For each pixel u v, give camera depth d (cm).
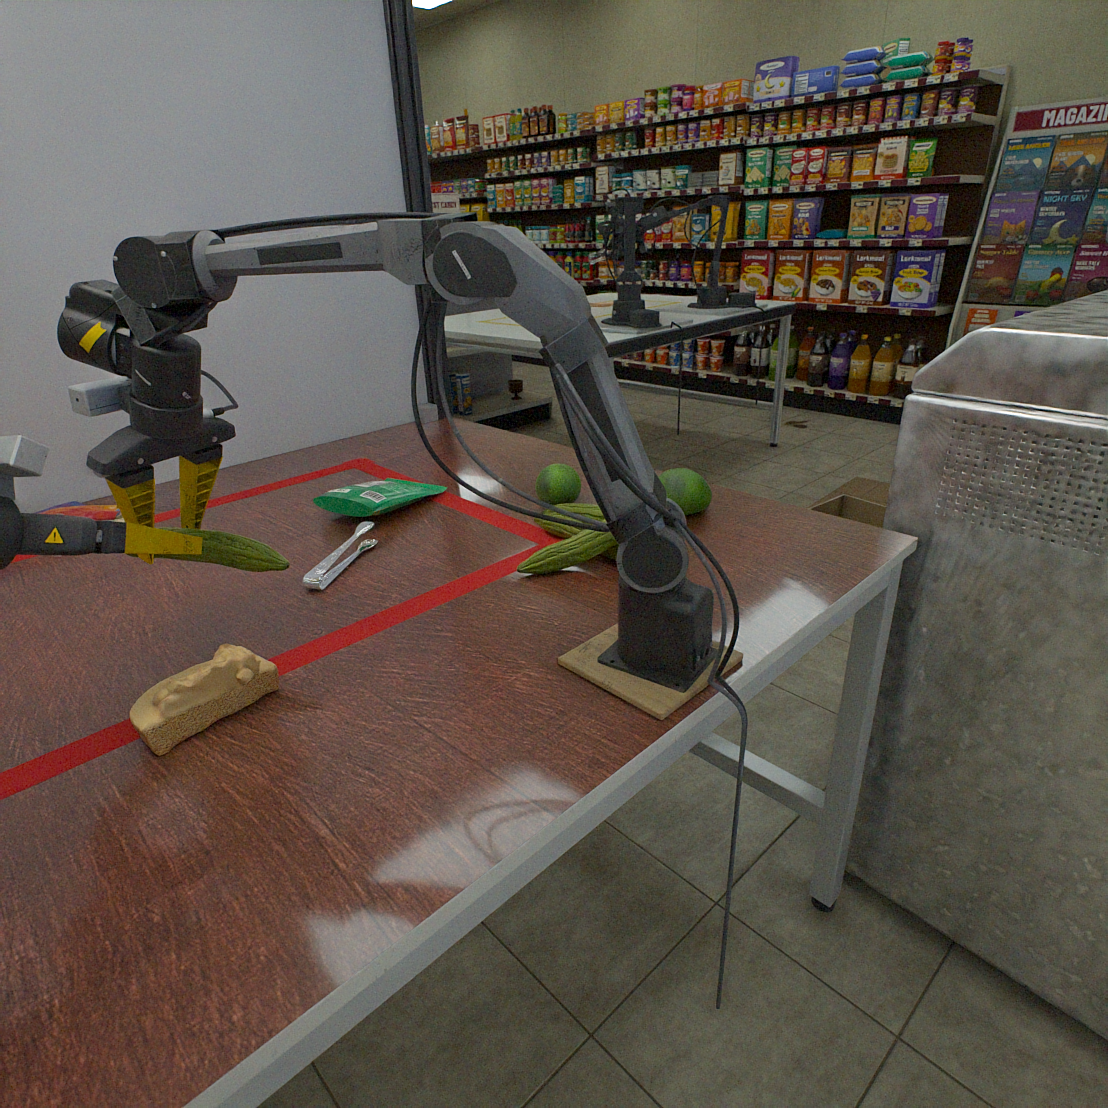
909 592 101.3
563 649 73.4
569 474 104.9
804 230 402.0
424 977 114.8
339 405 147.0
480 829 52.0
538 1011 109.2
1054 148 331.8
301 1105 98.7
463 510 109.8
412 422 160.0
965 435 89.3
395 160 140.8
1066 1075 98.7
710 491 104.5
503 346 270.9
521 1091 99.3
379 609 82.4
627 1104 97.4
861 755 108.8
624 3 479.1
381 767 58.4
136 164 111.6
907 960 114.5
